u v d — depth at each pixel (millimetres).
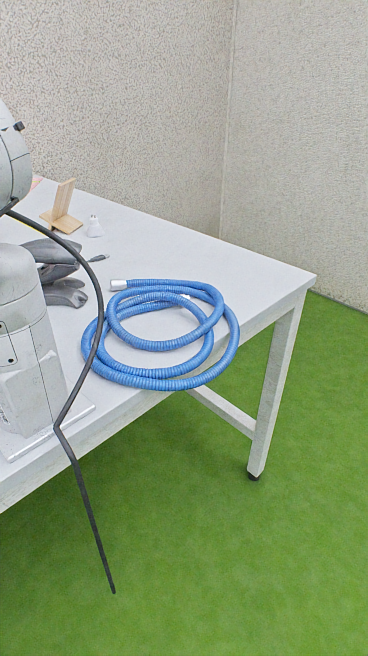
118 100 1649
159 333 591
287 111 1894
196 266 794
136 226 1000
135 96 1697
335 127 1752
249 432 1092
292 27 1708
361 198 1798
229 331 596
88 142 1640
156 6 1576
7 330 336
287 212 2139
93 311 644
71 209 1125
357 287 2002
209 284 665
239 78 2017
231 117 2157
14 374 361
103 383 495
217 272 771
